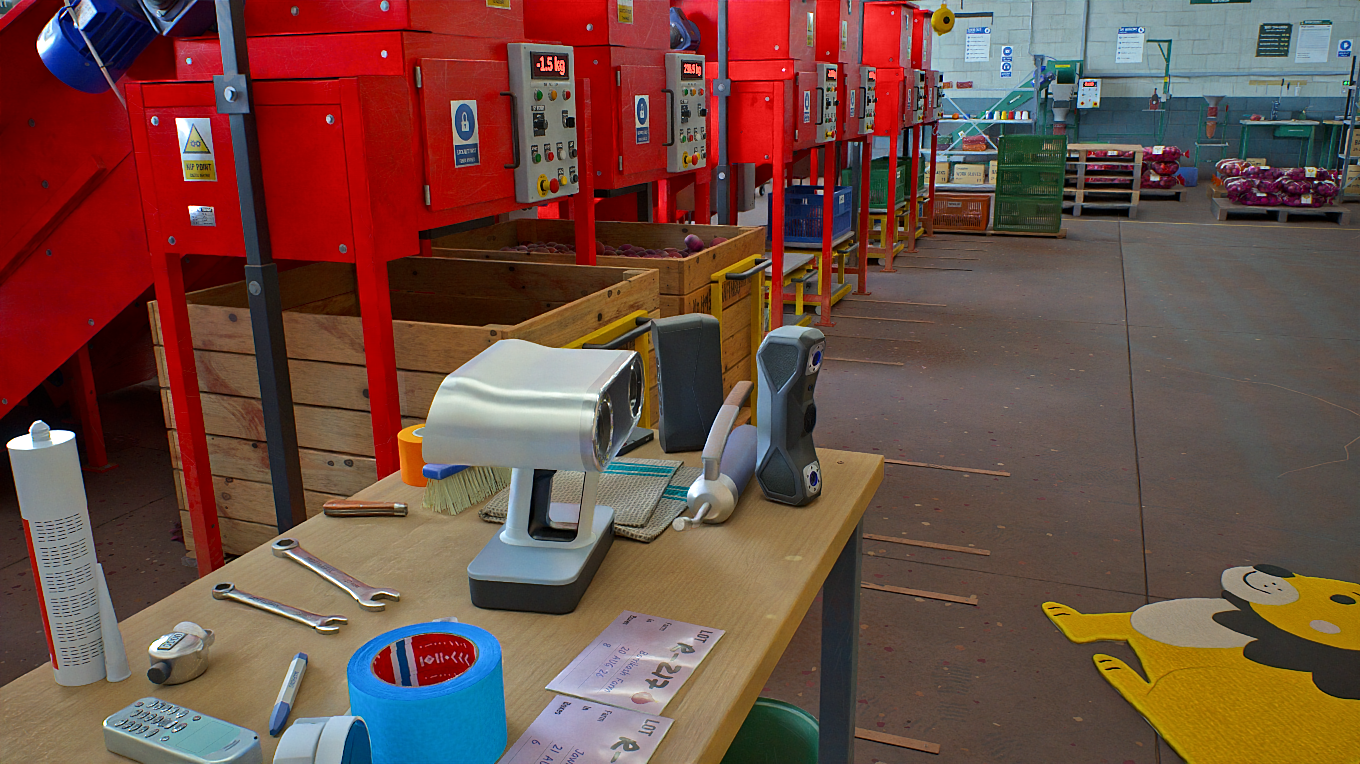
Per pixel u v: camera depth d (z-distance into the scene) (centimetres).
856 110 638.5
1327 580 296.7
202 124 233.5
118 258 291.7
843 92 609.8
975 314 655.7
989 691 247.7
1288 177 1113.7
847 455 143.0
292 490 247.5
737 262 367.6
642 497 126.3
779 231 517.5
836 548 118.3
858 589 144.7
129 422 461.6
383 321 230.8
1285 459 396.7
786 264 567.7
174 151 238.7
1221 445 413.2
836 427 441.9
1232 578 299.1
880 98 778.3
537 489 106.1
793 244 647.5
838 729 148.6
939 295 716.5
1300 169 1064.4
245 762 76.6
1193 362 536.6
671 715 84.1
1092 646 266.8
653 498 126.0
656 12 365.2
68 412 477.6
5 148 296.4
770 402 123.4
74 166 288.2
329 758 65.5
